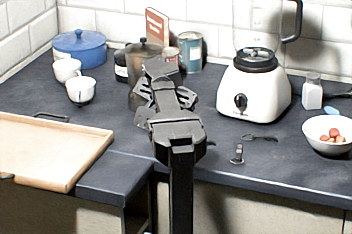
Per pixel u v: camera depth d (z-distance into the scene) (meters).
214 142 2.033
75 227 1.957
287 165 1.940
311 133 2.019
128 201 1.862
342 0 2.247
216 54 2.482
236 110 2.130
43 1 2.533
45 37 2.582
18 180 1.871
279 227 1.947
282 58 2.401
